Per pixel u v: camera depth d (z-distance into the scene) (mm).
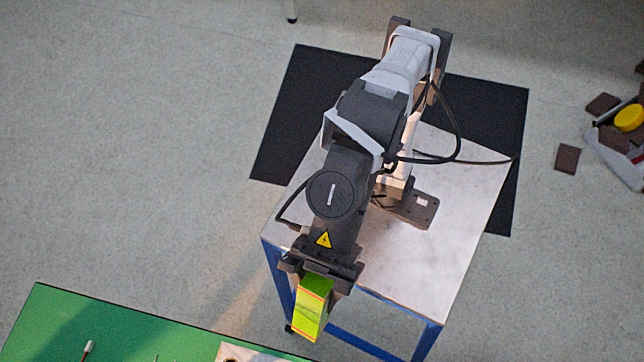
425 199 1241
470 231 1219
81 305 1158
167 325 1137
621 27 2377
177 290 1943
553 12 2418
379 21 2416
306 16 2435
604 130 2019
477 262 1963
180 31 2414
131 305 1924
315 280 753
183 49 2374
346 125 682
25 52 2383
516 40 2360
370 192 713
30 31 2430
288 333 1874
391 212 1231
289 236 1222
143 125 2222
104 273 1973
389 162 692
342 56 2333
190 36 2402
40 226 2052
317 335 811
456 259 1194
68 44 2397
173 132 2206
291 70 2310
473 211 1238
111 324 1140
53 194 2104
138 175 2130
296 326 814
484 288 1925
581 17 2404
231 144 2178
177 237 2023
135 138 2198
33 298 1166
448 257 1196
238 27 2417
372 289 1170
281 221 750
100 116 2243
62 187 2116
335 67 2308
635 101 2186
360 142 669
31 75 2333
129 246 2013
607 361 1818
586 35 2363
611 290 1913
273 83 2293
